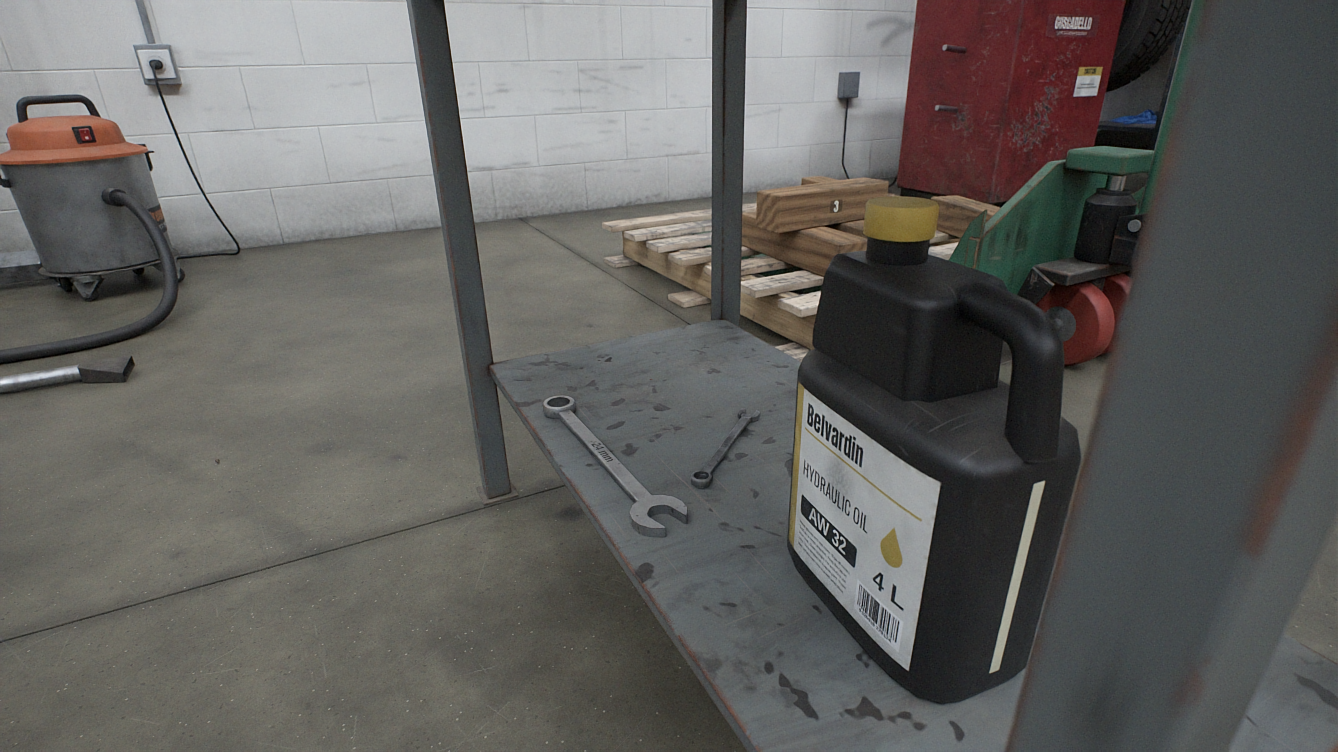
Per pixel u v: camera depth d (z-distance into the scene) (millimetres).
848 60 3446
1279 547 131
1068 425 397
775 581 548
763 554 578
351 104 2547
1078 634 164
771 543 591
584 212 3064
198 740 670
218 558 923
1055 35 2622
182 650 776
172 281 1824
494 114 2786
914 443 392
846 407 446
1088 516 155
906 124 3091
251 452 1180
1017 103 2661
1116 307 1427
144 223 1835
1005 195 2817
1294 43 107
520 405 840
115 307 1932
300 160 2538
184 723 688
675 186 3266
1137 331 137
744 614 515
